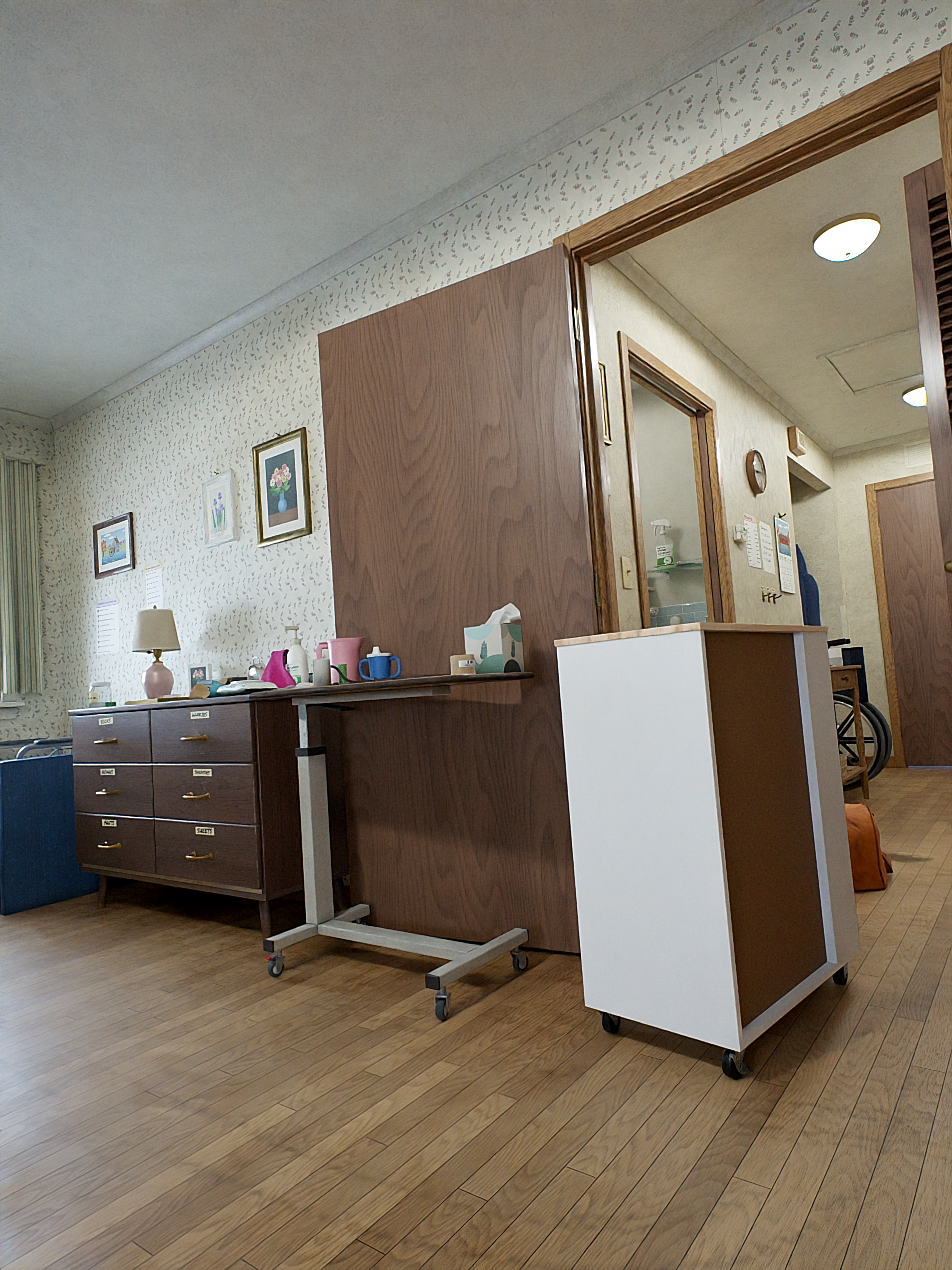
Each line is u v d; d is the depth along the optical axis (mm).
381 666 2304
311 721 2323
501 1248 1054
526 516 2241
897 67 1769
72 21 1839
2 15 1814
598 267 2849
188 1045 1759
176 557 3516
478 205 2487
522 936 2056
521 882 2220
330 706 2257
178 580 3504
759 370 4199
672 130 2092
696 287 3259
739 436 4050
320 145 2283
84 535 4031
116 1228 1157
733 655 1603
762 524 4231
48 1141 1408
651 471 4255
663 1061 1529
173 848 2678
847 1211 1083
